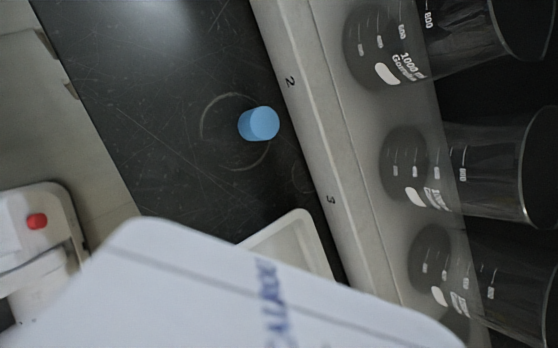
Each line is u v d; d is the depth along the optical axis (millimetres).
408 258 391
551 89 302
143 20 280
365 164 345
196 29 304
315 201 389
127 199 1089
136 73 280
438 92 401
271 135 312
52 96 966
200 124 311
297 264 376
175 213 304
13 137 924
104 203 1054
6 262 624
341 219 359
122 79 274
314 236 360
